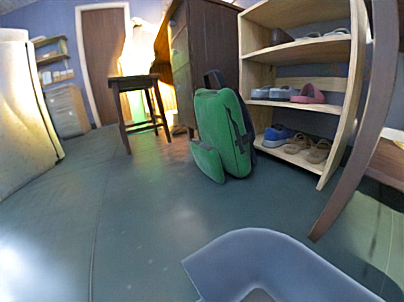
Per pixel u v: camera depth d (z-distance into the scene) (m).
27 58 0.384
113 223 0.318
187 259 0.169
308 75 0.499
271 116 0.743
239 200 0.381
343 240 0.214
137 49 1.832
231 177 0.491
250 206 0.356
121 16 1.474
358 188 0.344
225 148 0.402
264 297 0.137
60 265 0.187
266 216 0.319
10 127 0.376
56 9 0.876
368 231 0.207
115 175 0.552
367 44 0.246
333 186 0.379
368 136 0.121
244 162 0.403
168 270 0.217
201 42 0.472
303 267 0.127
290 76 0.577
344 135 0.316
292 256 0.144
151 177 0.524
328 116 0.484
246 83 0.562
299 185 0.411
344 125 0.268
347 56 0.281
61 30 1.092
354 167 0.146
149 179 0.512
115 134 1.353
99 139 1.230
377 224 0.211
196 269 0.145
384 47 0.067
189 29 0.428
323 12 0.279
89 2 1.100
